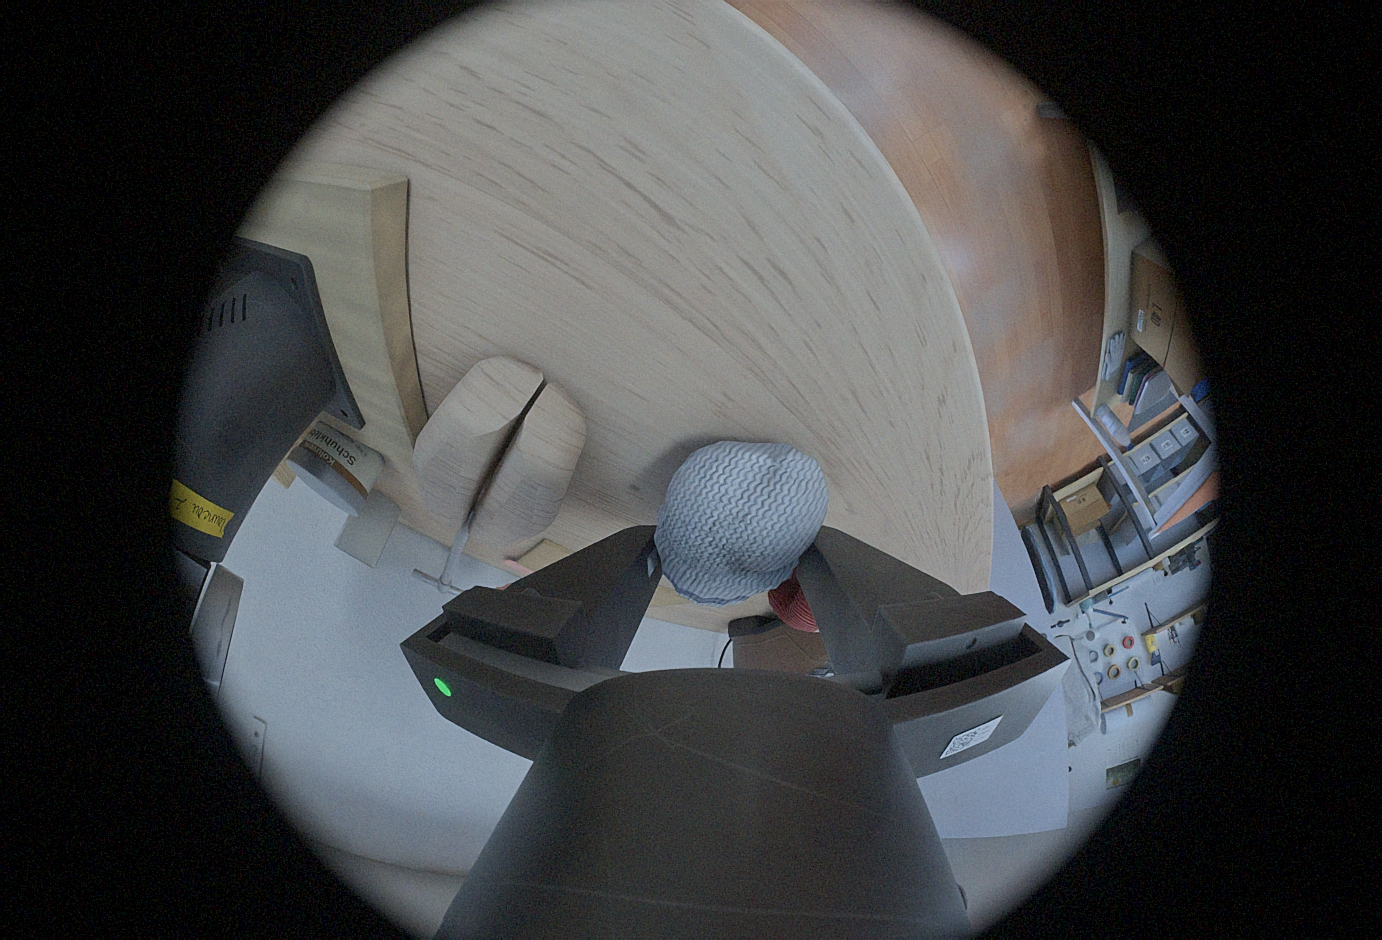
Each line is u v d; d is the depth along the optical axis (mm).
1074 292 368
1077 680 597
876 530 155
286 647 102
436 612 260
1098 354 460
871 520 147
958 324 56
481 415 65
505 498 94
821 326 68
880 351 70
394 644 207
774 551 83
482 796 183
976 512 130
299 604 133
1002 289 513
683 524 89
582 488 146
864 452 105
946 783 696
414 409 91
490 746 227
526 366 79
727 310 68
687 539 90
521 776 228
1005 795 438
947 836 500
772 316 68
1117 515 845
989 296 552
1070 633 953
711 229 51
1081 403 637
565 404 86
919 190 397
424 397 96
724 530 85
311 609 144
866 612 57
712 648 518
